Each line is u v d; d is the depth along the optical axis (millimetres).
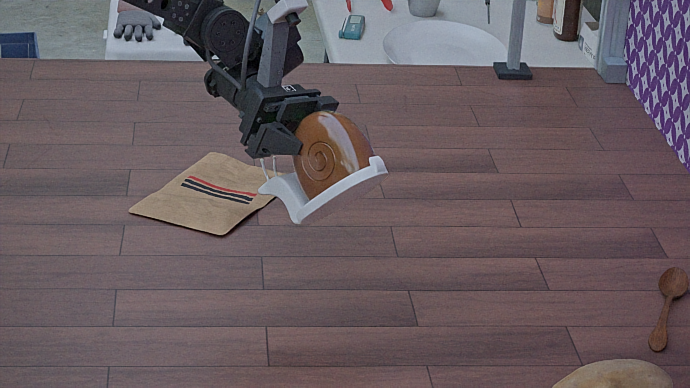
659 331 1830
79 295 1875
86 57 5084
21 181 2170
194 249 2002
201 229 2046
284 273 1953
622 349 1817
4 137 2312
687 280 1957
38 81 2533
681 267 2021
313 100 1841
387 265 1987
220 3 1808
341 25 3198
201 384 1702
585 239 2085
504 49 3025
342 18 3240
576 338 1836
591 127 2461
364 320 1852
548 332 1846
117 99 2476
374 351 1786
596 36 3027
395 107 2501
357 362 1761
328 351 1781
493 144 2377
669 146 2404
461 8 3343
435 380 1733
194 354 1761
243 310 1860
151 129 2367
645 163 2337
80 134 2336
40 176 2189
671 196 2229
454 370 1755
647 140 2422
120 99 2476
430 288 1935
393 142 2365
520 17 2622
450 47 3083
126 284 1906
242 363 1747
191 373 1723
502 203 2179
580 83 2646
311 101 1838
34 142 2300
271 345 1787
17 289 1881
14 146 2282
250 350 1775
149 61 2645
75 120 2386
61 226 2046
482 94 2575
